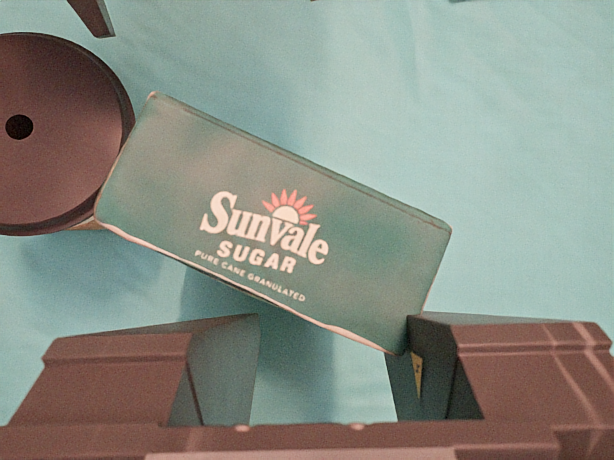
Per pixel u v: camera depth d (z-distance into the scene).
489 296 0.303
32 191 0.171
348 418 0.284
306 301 0.115
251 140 0.118
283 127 0.301
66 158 0.174
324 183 0.118
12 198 0.170
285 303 0.114
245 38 0.305
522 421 0.060
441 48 0.320
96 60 0.184
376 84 0.311
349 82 0.309
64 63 0.178
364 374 0.288
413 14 0.320
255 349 0.157
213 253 0.113
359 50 0.313
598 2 0.337
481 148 0.314
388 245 0.118
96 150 0.176
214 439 0.060
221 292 0.284
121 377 0.075
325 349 0.287
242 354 0.131
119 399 0.071
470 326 0.078
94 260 0.278
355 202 0.118
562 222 0.315
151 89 0.294
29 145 0.173
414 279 0.118
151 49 0.297
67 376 0.075
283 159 0.118
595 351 0.074
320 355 0.287
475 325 0.078
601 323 0.310
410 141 0.309
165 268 0.282
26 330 0.270
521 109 0.321
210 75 0.299
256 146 0.117
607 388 0.068
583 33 0.333
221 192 0.115
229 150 0.116
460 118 0.315
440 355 0.085
